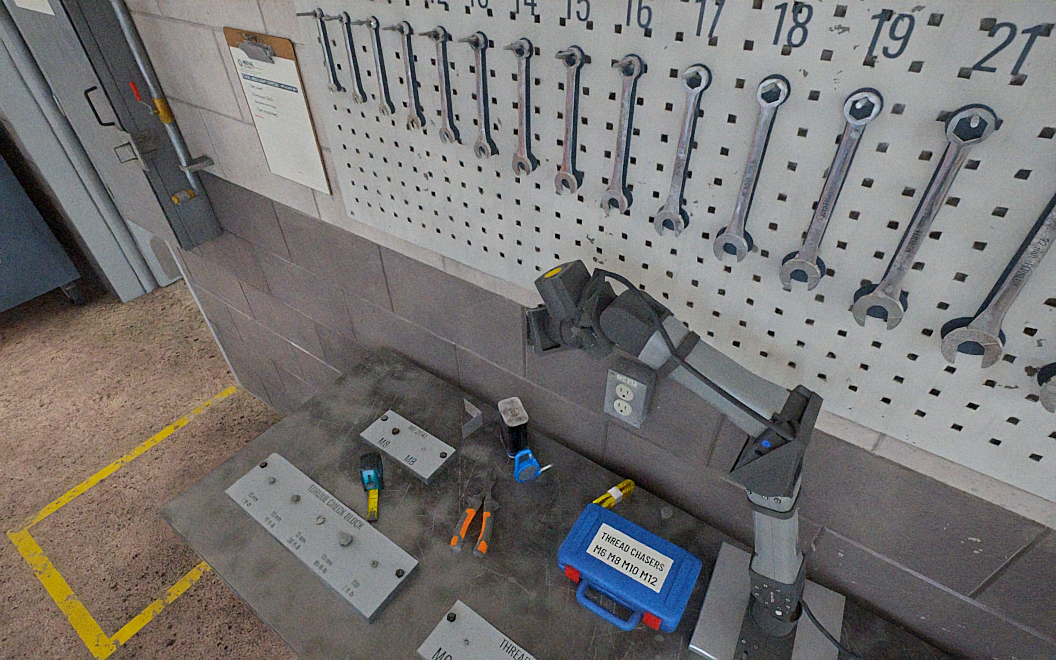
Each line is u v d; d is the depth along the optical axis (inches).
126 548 78.81
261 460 46.66
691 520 41.49
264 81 45.18
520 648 33.91
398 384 53.13
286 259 61.88
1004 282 21.26
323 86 40.05
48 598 73.60
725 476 38.53
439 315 49.11
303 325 69.01
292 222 55.99
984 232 21.29
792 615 33.35
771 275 27.44
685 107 25.02
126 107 55.01
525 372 46.28
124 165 60.85
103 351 111.62
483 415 49.89
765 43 22.19
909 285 23.91
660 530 40.93
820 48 21.20
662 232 29.01
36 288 115.03
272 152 50.46
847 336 26.82
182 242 64.37
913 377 26.00
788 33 21.53
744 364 31.34
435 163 37.46
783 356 29.55
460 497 43.47
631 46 25.41
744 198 25.53
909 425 27.42
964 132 19.99
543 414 47.86
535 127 31.01
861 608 36.37
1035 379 23.00
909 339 25.16
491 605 37.08
